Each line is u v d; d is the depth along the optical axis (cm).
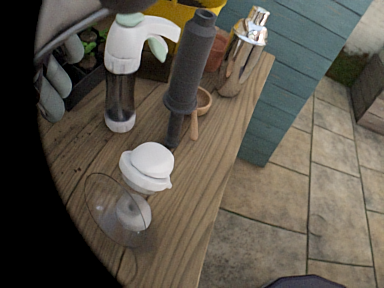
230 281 80.6
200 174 37.5
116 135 31.9
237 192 124.0
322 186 162.5
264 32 51.0
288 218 127.7
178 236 26.6
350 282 108.5
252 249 100.7
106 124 31.4
